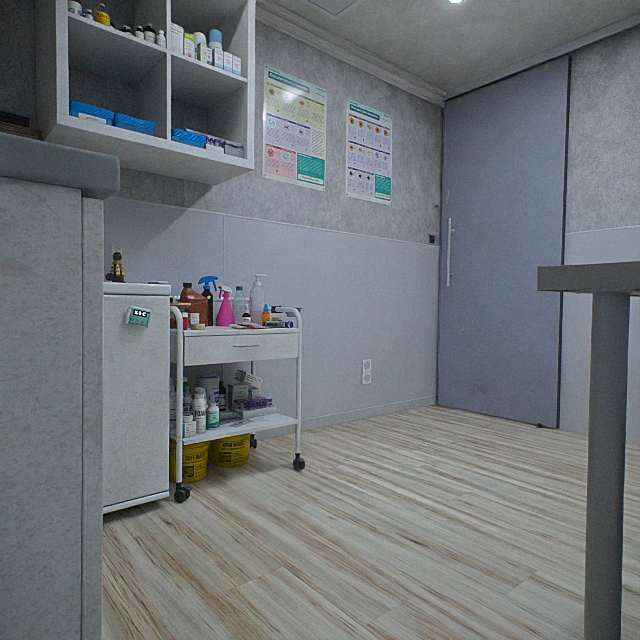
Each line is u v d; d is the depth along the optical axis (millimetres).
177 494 1798
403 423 3068
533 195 3051
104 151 1909
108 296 1593
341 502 1825
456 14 2619
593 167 2834
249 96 2101
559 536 1585
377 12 2608
